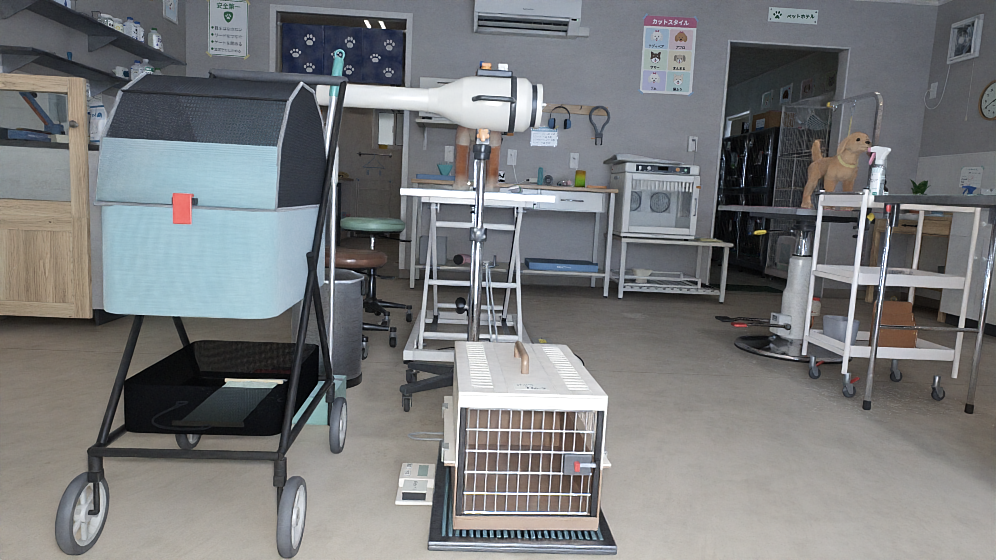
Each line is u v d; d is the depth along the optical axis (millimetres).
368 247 8237
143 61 4310
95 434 1845
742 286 6072
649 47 5292
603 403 1344
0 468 1605
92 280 3157
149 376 1423
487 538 1346
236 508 1467
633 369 2869
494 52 5247
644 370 2862
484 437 1812
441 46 5223
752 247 7119
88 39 3830
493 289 5102
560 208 4904
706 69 5336
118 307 1208
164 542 1315
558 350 1727
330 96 2000
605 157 5391
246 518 1425
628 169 4835
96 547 1285
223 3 5110
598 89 5319
